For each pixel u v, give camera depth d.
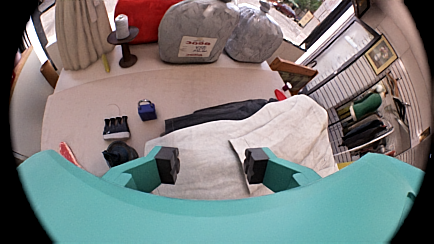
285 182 0.050
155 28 0.377
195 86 0.398
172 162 0.059
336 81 1.643
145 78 0.339
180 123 0.302
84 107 0.216
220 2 0.290
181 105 0.351
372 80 0.943
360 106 1.079
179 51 0.380
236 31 0.467
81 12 0.117
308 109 0.323
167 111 0.327
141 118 0.268
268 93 0.530
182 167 0.174
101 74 0.300
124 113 0.273
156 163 0.055
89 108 0.224
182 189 0.165
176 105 0.345
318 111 0.322
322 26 1.083
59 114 0.153
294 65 0.785
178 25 0.292
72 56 0.188
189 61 0.448
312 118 0.311
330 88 1.790
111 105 0.262
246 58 0.569
